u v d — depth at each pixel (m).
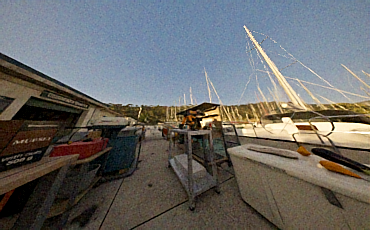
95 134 1.142
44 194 0.242
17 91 1.793
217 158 1.348
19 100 1.838
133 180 1.014
